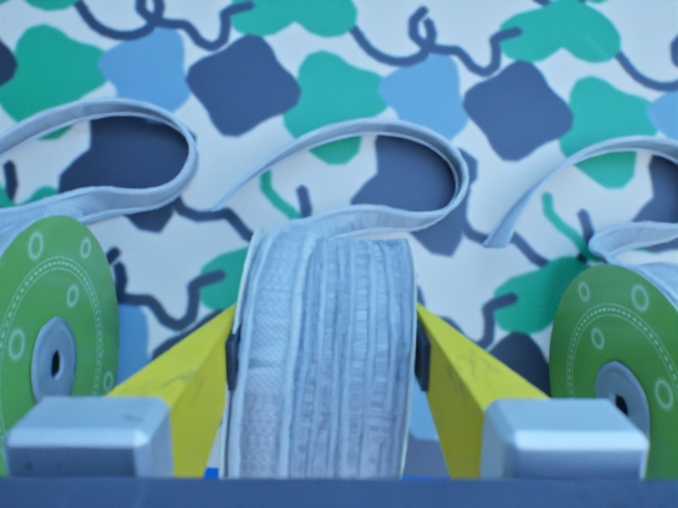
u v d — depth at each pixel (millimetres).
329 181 249
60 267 183
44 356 172
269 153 250
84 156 245
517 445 73
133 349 232
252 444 136
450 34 264
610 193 255
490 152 255
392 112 256
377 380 139
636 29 270
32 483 64
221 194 245
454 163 247
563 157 257
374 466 139
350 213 238
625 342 184
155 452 76
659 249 252
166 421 81
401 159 253
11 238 154
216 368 122
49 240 174
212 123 251
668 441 164
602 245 240
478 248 248
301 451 139
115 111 246
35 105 248
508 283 246
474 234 249
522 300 245
